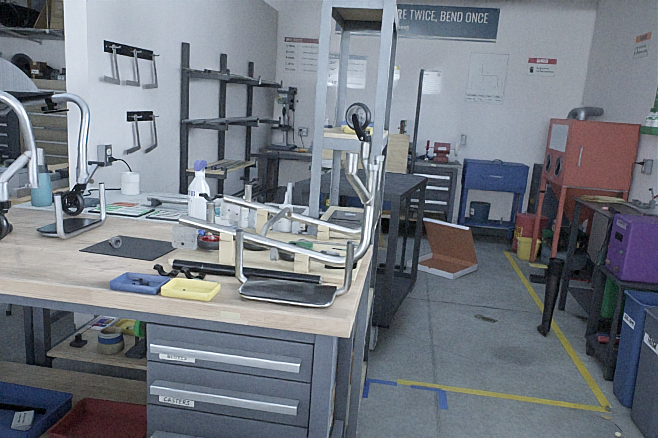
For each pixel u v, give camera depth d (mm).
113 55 2905
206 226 1615
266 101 6151
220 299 1385
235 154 5230
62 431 1861
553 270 3460
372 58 6220
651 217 3072
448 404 2670
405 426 2460
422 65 6154
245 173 5554
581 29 5835
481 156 6255
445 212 6346
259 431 1464
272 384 1430
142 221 2146
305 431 1443
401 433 2405
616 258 3041
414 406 2630
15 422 1873
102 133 2927
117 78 2961
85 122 2005
